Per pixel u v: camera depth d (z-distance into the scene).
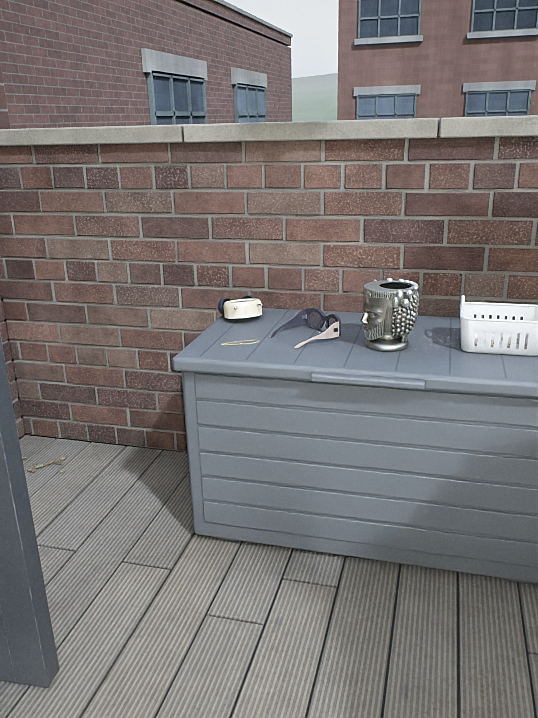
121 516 1.957
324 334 1.676
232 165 1.929
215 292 2.082
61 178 2.084
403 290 1.563
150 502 2.025
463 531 1.600
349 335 1.743
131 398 2.304
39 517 1.962
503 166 1.740
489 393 1.438
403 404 1.525
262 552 1.777
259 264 2.017
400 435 1.554
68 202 2.107
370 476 1.613
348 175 1.851
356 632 1.492
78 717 1.301
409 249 1.877
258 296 2.048
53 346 2.315
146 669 1.407
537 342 1.538
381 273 1.928
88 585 1.668
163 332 2.181
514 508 1.543
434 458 1.552
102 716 1.298
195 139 1.908
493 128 1.696
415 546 1.649
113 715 1.300
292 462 1.660
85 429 2.408
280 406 1.616
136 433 2.351
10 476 1.181
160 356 2.216
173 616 1.556
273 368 1.552
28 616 1.289
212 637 1.489
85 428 2.406
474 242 1.826
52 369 2.351
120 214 2.080
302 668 1.399
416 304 1.585
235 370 1.580
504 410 1.467
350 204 1.878
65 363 2.334
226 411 1.656
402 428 1.547
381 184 1.839
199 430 1.697
